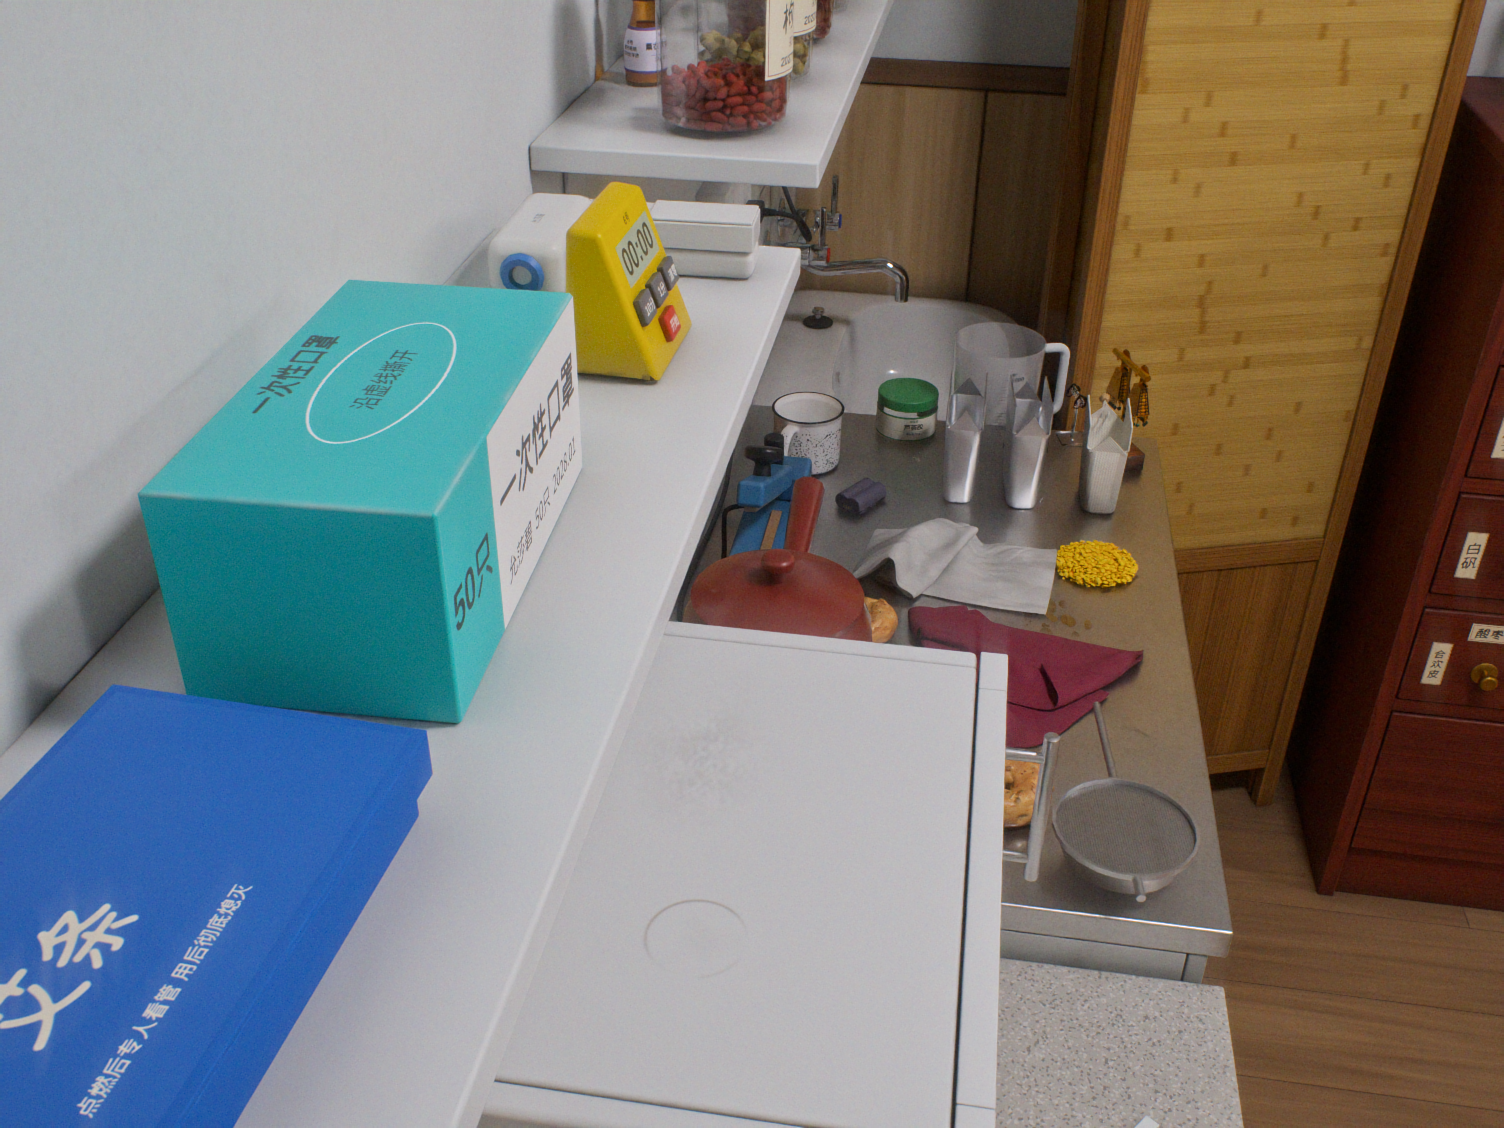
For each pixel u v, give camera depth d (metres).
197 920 0.382
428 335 0.576
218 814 0.417
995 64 2.241
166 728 0.449
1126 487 1.827
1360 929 2.342
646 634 0.552
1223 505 2.227
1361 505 2.371
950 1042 0.761
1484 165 1.946
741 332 0.796
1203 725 2.466
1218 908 1.215
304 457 0.489
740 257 0.852
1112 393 1.848
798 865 0.871
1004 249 2.391
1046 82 2.239
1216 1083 1.126
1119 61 1.816
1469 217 1.985
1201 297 2.026
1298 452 2.200
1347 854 2.368
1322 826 2.415
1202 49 1.837
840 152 2.350
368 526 0.463
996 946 0.818
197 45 0.568
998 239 2.383
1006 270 2.409
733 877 0.861
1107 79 2.023
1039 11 2.193
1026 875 1.131
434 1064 0.383
